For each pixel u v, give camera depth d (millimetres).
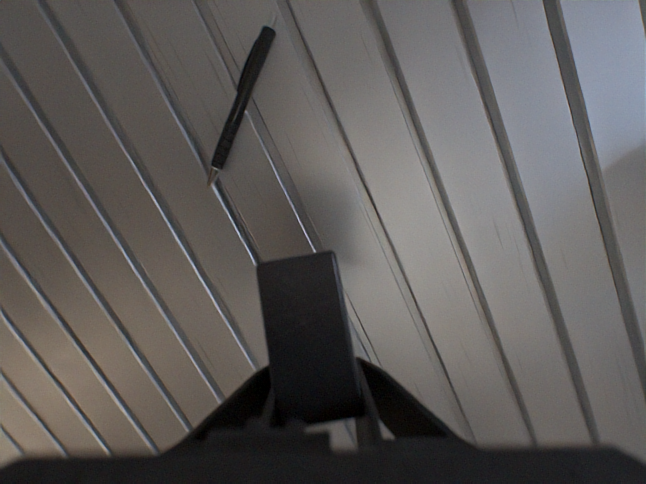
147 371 282
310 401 80
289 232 234
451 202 218
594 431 264
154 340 271
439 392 262
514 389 263
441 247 228
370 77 201
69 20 206
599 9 181
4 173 239
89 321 271
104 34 206
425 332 261
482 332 244
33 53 213
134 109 218
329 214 228
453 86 198
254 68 196
